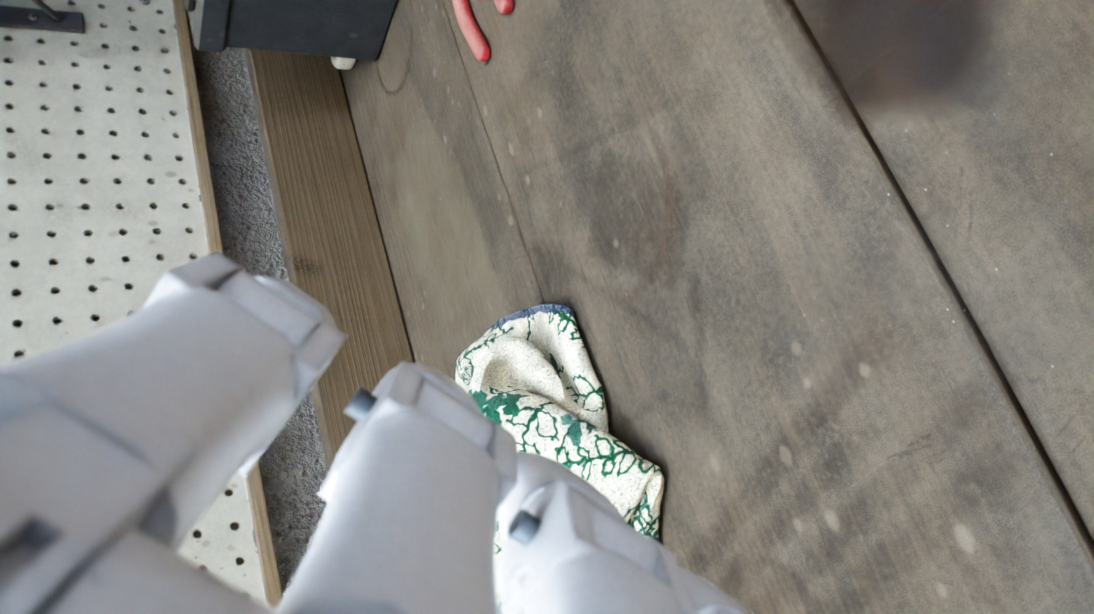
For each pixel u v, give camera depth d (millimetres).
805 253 296
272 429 58
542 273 464
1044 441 225
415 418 65
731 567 343
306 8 600
